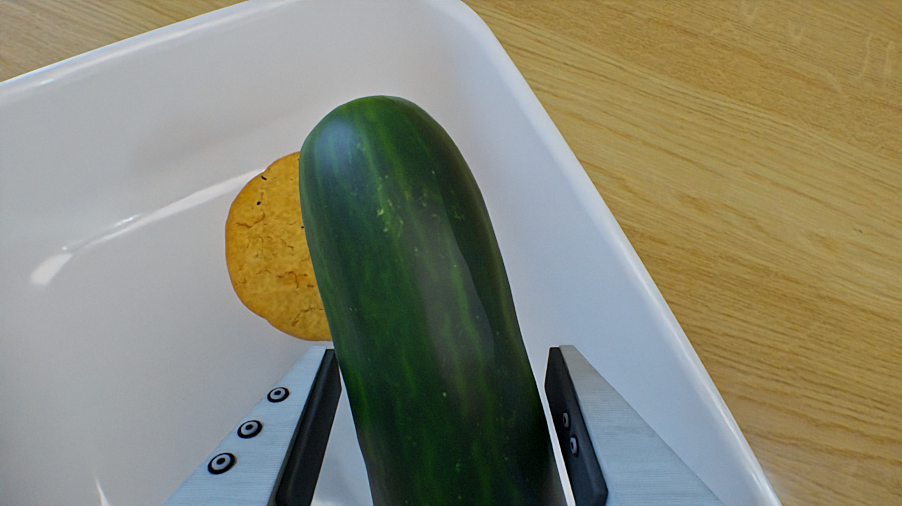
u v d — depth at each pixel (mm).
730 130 234
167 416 167
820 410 209
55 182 156
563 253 165
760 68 244
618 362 163
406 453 74
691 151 228
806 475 202
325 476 170
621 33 237
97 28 201
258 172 188
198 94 156
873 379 216
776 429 205
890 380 217
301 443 70
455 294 71
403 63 177
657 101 232
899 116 250
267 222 174
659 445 69
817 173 235
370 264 72
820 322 218
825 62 251
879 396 215
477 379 71
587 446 71
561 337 184
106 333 170
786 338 214
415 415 73
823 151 239
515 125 157
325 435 82
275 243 172
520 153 161
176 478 164
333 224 74
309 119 188
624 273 144
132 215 177
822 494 202
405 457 74
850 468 206
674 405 148
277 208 175
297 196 177
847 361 216
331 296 79
